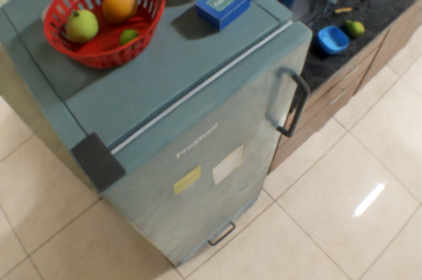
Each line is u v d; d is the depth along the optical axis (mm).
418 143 2016
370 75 1972
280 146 1571
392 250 1755
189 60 697
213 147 808
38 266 1761
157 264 1772
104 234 1840
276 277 1730
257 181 1470
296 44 721
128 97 665
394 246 1764
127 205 705
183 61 697
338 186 1922
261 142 1067
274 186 1934
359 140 2035
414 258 1726
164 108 671
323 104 1583
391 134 2046
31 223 1863
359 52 1273
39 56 717
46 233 1840
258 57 702
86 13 672
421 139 2027
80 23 663
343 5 1375
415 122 2077
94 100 665
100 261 1779
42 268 1756
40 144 2070
